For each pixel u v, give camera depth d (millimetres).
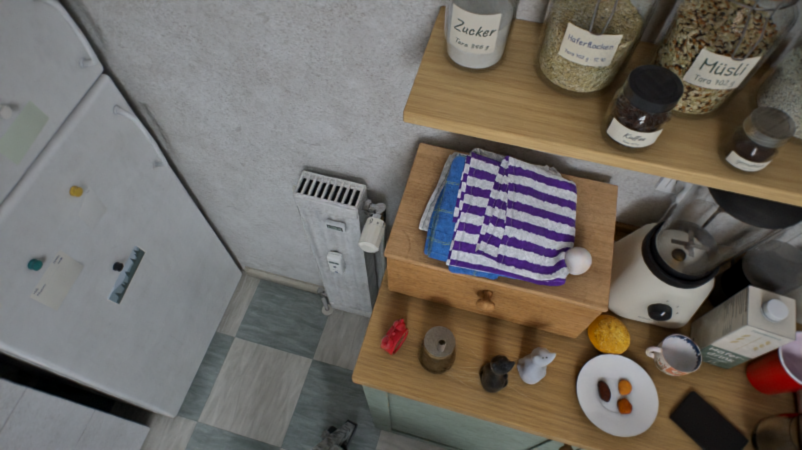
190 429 1732
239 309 1939
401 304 998
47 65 915
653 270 870
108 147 1109
